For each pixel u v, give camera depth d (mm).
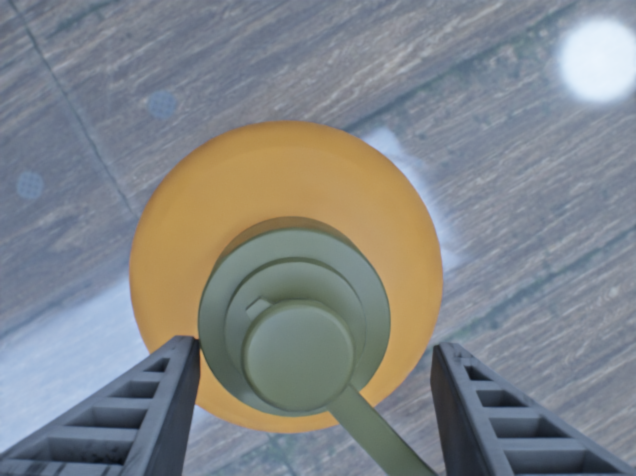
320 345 131
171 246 188
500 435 131
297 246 153
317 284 149
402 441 137
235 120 356
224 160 191
